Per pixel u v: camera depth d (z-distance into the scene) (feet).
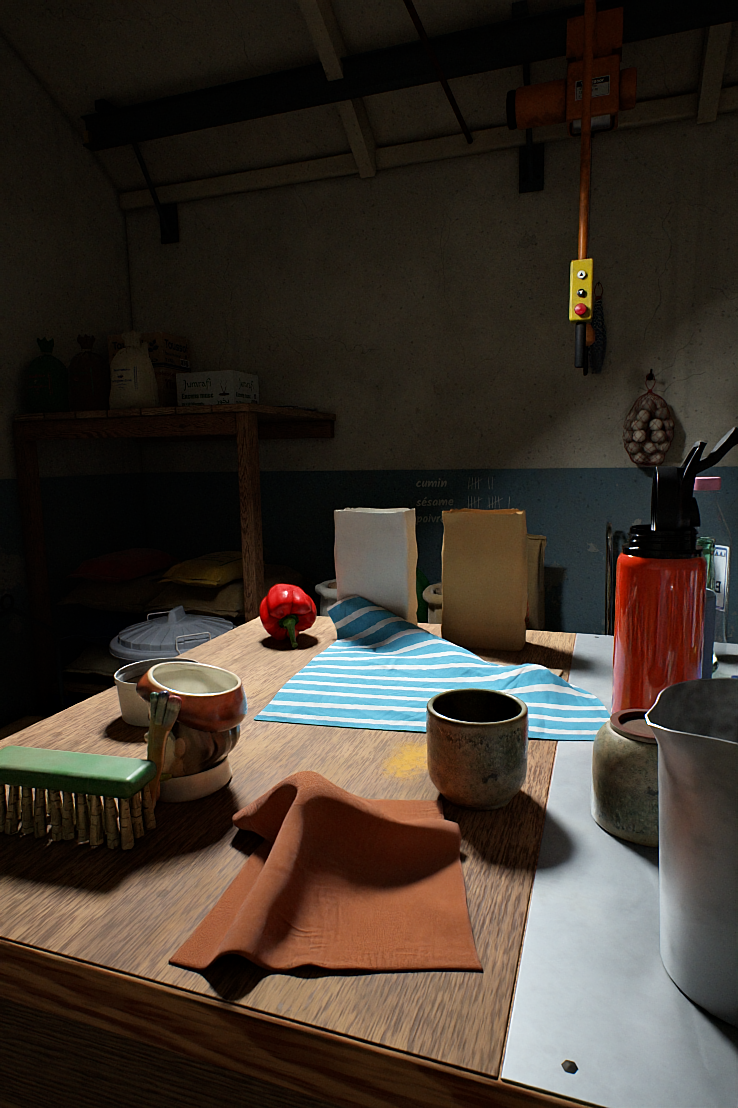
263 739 2.261
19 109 9.362
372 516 3.345
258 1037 1.148
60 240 10.128
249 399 10.698
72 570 10.551
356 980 1.217
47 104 9.818
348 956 1.268
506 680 2.671
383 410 10.446
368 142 9.490
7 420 9.336
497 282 9.625
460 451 10.146
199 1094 1.391
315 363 10.701
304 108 8.888
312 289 10.541
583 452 9.575
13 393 9.416
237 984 1.213
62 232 10.159
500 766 1.724
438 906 1.394
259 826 1.625
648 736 1.611
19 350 9.488
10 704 9.520
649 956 1.261
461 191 9.607
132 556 9.901
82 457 10.690
